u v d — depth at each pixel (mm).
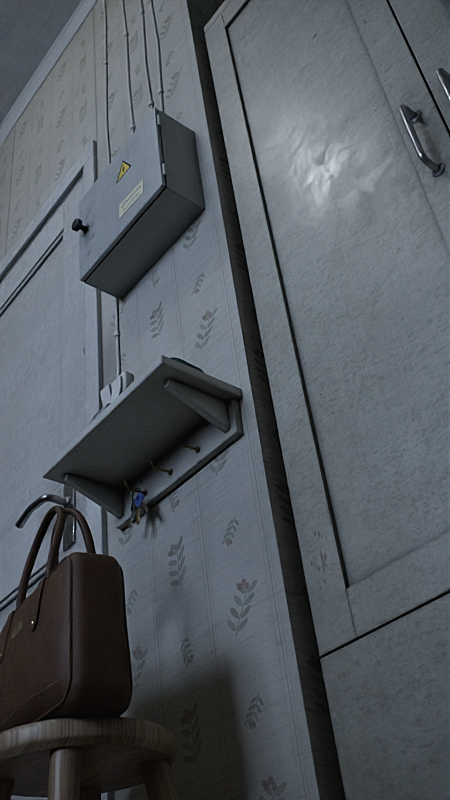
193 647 1212
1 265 2531
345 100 1417
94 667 955
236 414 1300
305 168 1447
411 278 1145
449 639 901
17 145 2887
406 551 997
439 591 932
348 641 1013
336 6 1543
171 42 2059
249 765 1046
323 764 975
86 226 1800
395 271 1176
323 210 1363
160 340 1598
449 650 897
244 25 1829
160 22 2166
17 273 2430
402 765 896
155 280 1699
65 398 1866
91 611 1001
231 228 1562
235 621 1157
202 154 1717
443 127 1183
